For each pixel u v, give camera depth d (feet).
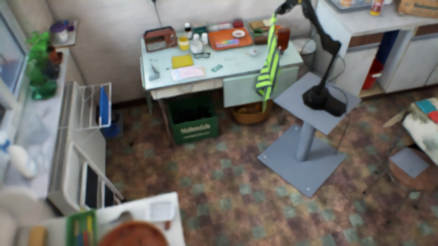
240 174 8.310
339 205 7.660
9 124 4.908
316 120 6.528
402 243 7.014
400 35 8.667
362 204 7.665
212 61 7.650
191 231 7.304
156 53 7.921
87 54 8.412
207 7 8.256
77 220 4.367
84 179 5.947
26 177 4.558
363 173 8.251
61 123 6.119
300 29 9.516
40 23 6.560
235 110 9.772
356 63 8.448
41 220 5.030
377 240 7.072
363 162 8.481
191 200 7.834
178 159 8.675
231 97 7.746
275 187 8.029
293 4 5.647
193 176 8.299
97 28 7.947
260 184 8.097
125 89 9.585
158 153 8.827
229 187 8.057
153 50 7.931
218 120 9.616
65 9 7.410
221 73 7.337
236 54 7.819
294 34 9.601
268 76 7.128
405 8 7.961
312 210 7.589
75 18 7.625
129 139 9.189
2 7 5.578
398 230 7.214
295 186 7.990
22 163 4.368
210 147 8.930
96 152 7.531
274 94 8.044
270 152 8.719
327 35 5.834
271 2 8.603
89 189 5.987
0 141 4.002
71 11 7.478
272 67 6.951
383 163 7.884
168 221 4.338
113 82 9.287
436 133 5.924
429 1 7.658
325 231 7.237
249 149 8.853
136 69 9.148
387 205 7.633
